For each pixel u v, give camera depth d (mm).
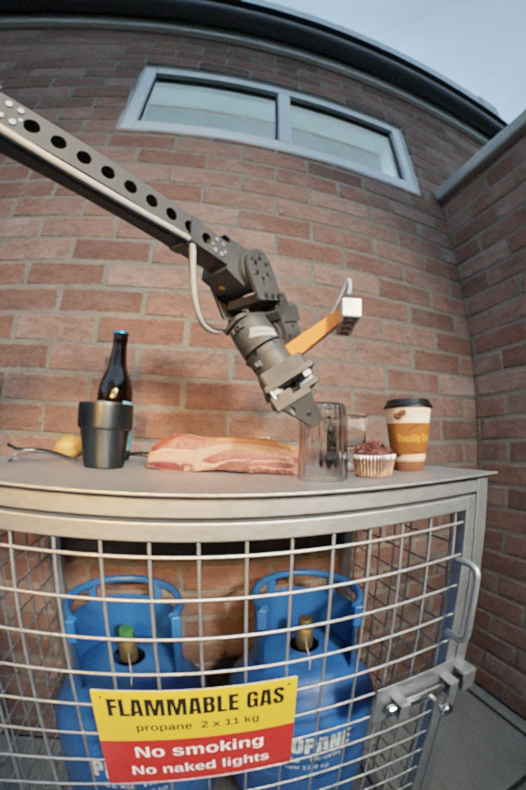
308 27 888
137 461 543
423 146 1113
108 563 612
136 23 795
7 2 590
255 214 815
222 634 648
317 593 584
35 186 662
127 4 719
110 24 772
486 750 437
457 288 994
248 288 393
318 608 577
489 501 837
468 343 968
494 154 741
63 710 309
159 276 724
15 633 515
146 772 215
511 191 726
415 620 787
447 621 352
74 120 713
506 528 756
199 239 312
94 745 266
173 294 728
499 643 662
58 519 246
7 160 642
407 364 879
